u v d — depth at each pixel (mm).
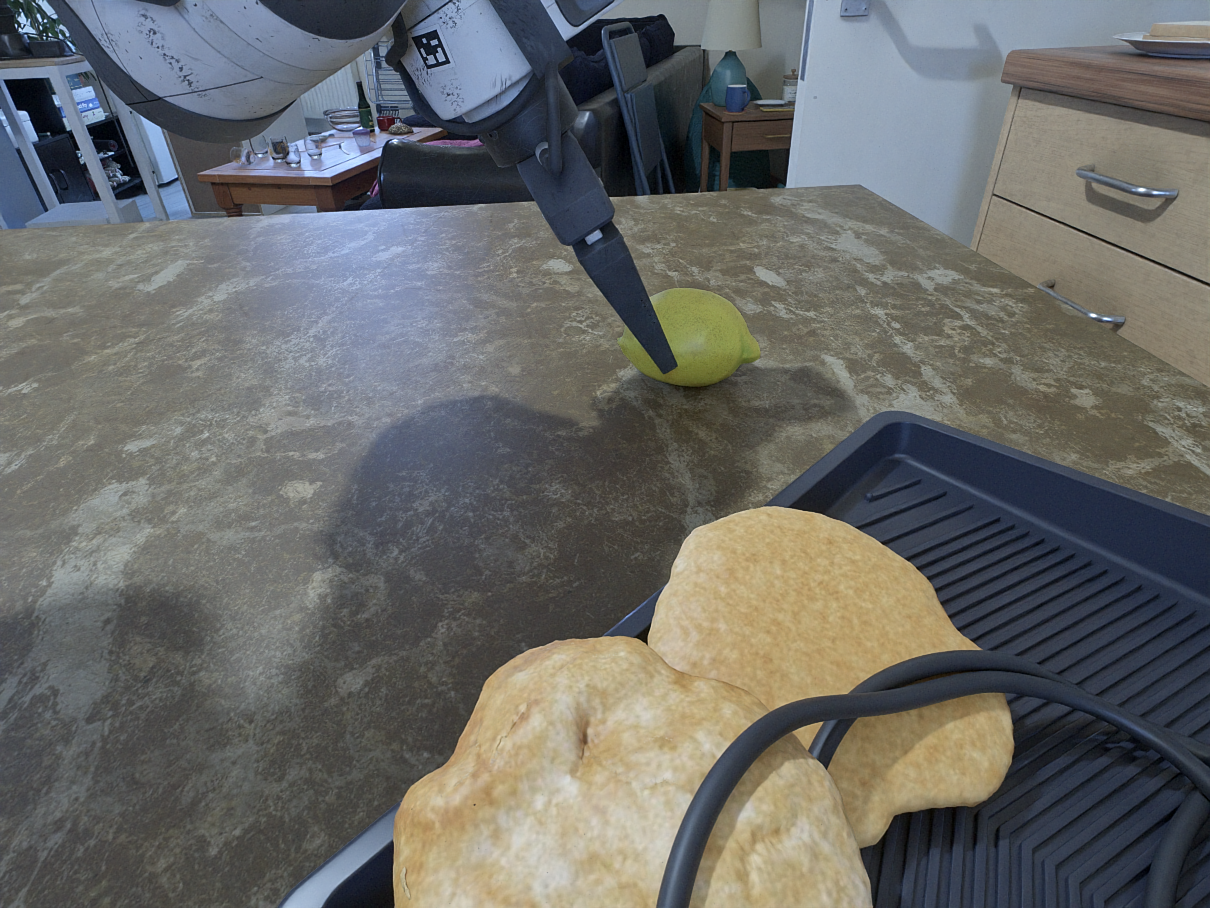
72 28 329
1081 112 848
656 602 251
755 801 162
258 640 334
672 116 3224
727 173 2870
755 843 156
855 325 620
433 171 2239
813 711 183
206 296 726
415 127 3845
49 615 352
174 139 3672
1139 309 791
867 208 934
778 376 543
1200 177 705
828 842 161
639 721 185
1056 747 231
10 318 689
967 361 556
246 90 325
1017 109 956
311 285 744
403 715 297
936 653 216
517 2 345
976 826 208
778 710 178
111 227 960
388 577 368
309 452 471
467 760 180
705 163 3164
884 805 195
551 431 485
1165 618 278
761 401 512
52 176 3422
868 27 1016
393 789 270
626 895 152
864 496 332
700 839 149
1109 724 237
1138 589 290
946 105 1082
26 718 301
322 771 277
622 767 172
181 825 260
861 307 653
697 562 243
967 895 195
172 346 623
